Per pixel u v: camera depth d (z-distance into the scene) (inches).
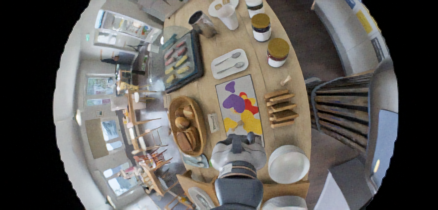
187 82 17.91
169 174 92.06
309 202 31.47
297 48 31.82
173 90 20.30
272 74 12.59
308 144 11.10
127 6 25.85
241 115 15.17
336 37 18.01
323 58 26.96
